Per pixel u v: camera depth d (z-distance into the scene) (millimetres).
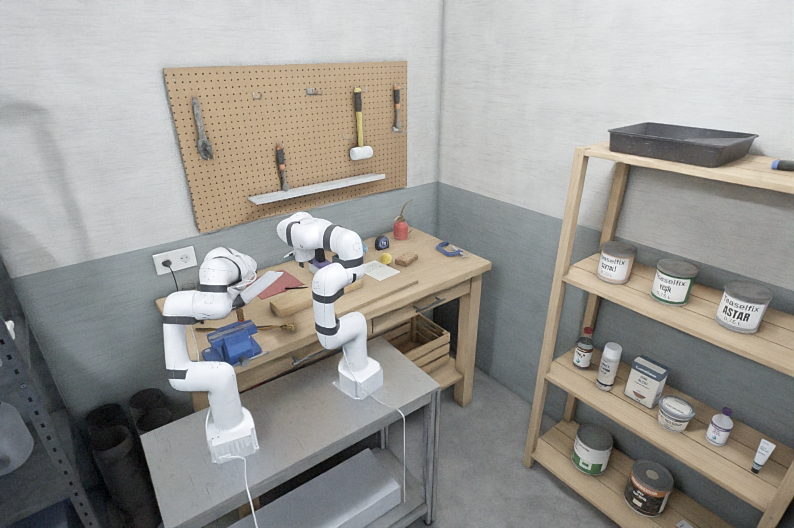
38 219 1522
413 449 2239
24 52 1359
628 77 1634
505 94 2074
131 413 1839
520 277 2314
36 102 1416
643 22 1547
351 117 2094
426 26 2201
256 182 1922
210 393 1250
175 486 1209
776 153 1363
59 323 1670
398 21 2098
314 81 1924
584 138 1832
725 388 1670
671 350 1792
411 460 2179
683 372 1778
